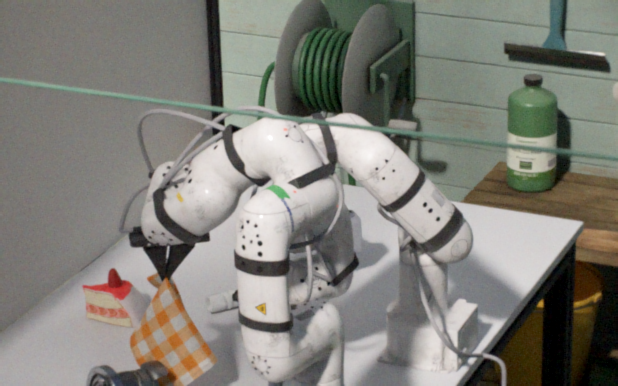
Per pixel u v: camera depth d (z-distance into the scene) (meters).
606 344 4.649
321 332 2.605
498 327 3.171
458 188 4.665
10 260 3.200
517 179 4.371
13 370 3.075
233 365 3.071
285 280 2.503
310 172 2.543
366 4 4.562
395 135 4.585
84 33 3.312
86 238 3.426
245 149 2.567
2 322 3.205
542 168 4.349
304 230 2.531
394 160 2.790
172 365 2.936
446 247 2.879
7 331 3.206
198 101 3.755
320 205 2.543
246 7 4.735
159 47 3.573
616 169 4.458
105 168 3.452
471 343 3.082
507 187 4.409
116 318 3.206
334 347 2.638
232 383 3.015
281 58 4.352
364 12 4.572
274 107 4.811
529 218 3.585
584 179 4.441
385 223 3.581
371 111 4.443
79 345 3.151
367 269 3.395
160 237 2.677
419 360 3.037
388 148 2.791
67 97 3.292
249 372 3.047
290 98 4.431
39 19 3.171
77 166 3.358
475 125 4.577
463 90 4.555
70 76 3.290
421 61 4.575
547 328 3.619
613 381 4.300
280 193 2.504
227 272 3.399
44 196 3.270
